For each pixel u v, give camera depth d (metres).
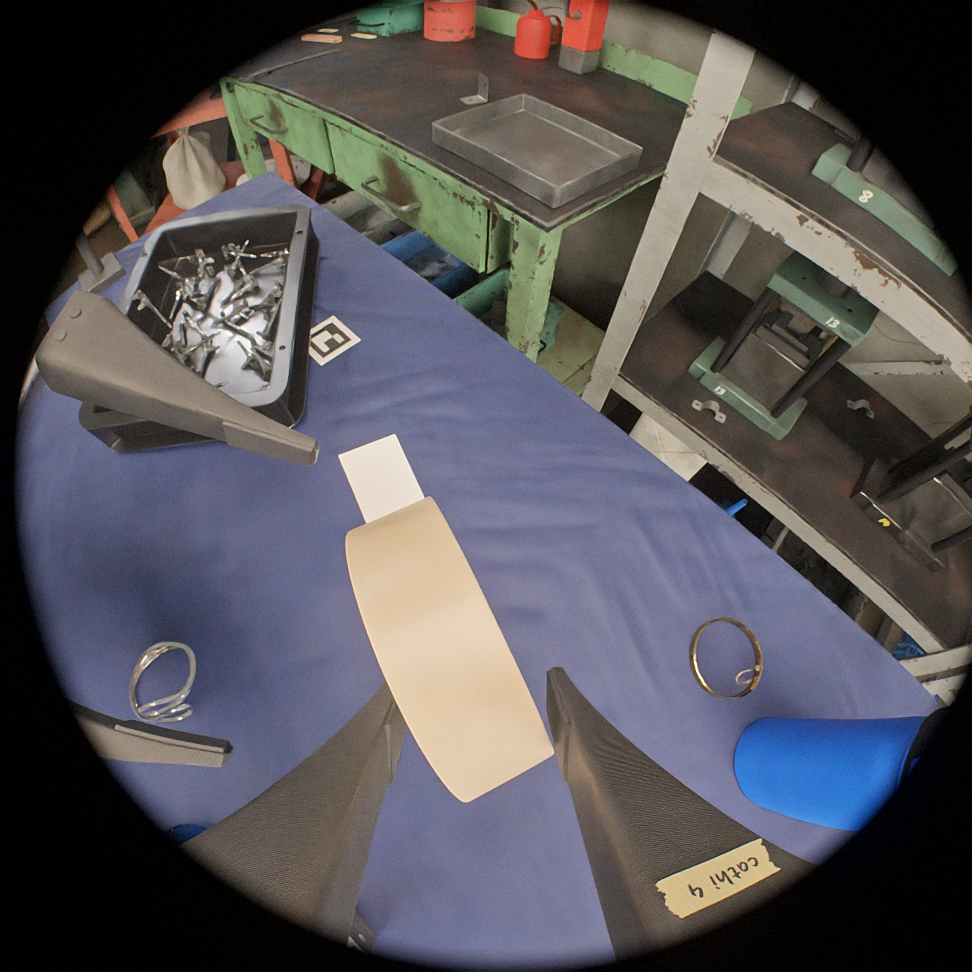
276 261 0.462
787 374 0.689
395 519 0.121
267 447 0.138
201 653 0.307
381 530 0.117
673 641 0.343
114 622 0.308
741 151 0.463
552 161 0.579
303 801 0.065
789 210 0.433
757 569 0.376
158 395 0.119
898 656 1.002
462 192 0.609
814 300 0.565
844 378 0.862
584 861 0.269
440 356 0.453
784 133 0.519
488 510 0.380
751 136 0.492
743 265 1.033
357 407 0.416
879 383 0.963
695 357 0.842
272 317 0.415
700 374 0.803
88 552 0.330
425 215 0.705
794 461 0.752
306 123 0.752
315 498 0.372
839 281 0.554
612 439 0.424
